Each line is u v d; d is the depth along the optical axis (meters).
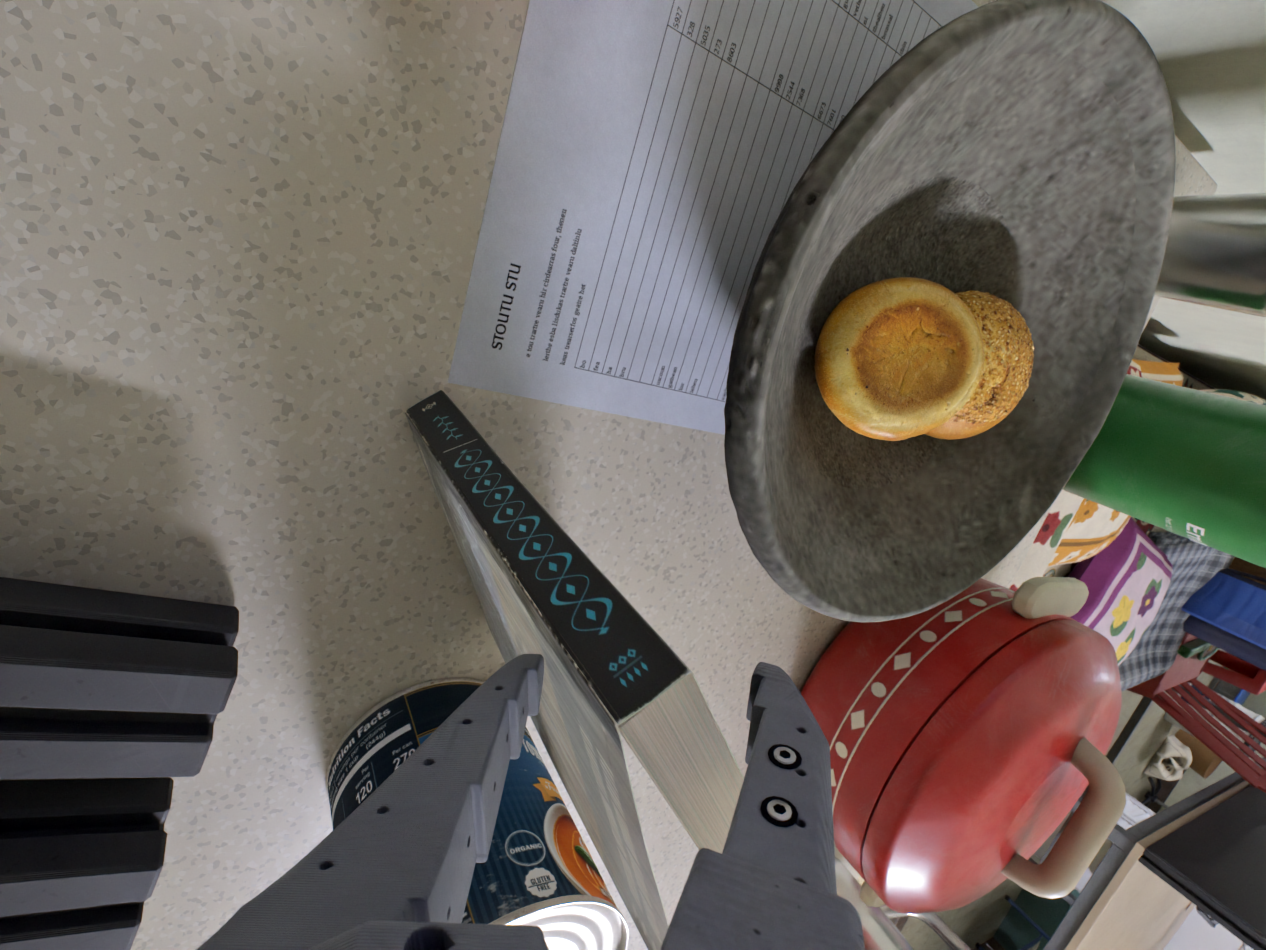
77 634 0.178
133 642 0.185
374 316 0.208
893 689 0.366
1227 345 1.033
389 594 0.251
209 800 0.248
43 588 0.188
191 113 0.167
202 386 0.193
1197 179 0.419
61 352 0.174
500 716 0.108
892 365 0.277
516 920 0.188
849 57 0.256
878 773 0.357
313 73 0.176
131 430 0.188
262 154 0.178
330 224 0.192
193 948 0.271
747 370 0.216
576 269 0.235
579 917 0.209
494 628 0.242
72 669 0.169
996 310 0.305
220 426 0.199
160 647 0.188
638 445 0.281
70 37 0.152
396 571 0.248
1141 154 0.277
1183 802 1.878
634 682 0.101
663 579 0.322
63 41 0.151
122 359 0.181
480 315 0.225
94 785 0.219
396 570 0.248
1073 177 0.286
